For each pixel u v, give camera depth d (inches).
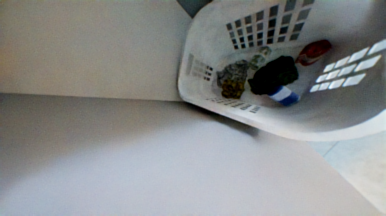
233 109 11.62
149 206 2.52
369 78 5.80
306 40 11.42
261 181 4.12
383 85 5.01
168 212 2.48
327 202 3.79
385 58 5.47
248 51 16.64
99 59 10.20
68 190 2.49
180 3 13.39
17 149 3.25
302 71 12.43
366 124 4.89
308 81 12.13
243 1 9.49
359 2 7.05
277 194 3.67
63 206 2.20
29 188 2.37
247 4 9.64
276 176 4.61
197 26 13.86
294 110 10.97
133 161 3.75
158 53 14.29
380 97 4.90
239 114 9.86
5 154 3.02
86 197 2.43
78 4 8.05
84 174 2.94
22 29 6.88
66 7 7.73
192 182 3.42
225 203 2.97
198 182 3.46
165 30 13.72
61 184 2.58
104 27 9.56
